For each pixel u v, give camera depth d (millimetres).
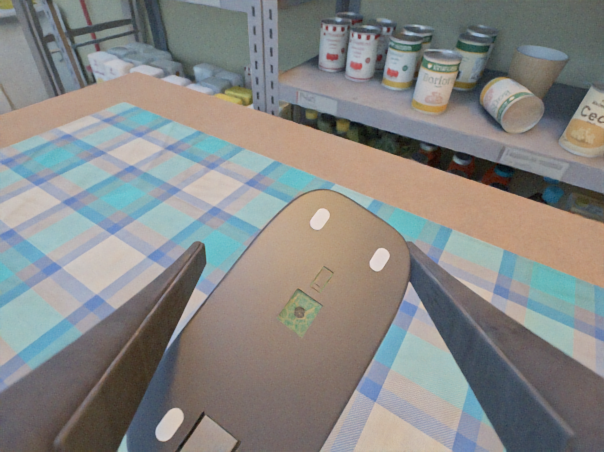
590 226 519
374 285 118
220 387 104
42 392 58
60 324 368
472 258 460
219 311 111
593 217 750
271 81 826
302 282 117
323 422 103
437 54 677
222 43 1407
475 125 683
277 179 582
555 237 498
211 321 110
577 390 59
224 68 1477
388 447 292
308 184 574
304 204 127
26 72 1806
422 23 991
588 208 764
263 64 814
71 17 1834
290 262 119
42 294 396
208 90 1075
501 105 647
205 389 103
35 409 54
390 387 330
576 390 59
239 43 1363
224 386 104
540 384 62
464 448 293
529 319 392
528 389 61
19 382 60
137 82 889
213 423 101
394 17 1020
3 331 360
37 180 559
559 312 400
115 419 66
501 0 869
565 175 609
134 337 74
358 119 764
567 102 791
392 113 717
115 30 1707
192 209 517
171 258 443
